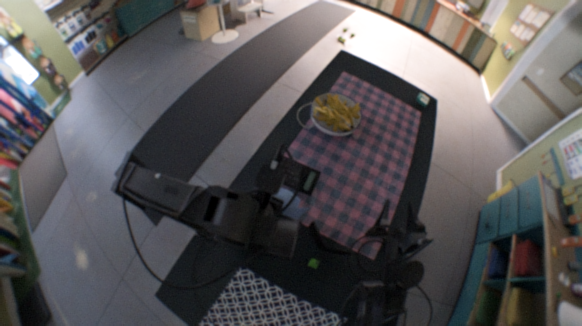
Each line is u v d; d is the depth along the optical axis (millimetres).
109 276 1043
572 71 942
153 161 1632
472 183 1680
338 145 863
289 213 599
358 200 752
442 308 1068
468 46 2791
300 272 620
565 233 497
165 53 2459
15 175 1236
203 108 1940
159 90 2072
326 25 2886
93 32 2088
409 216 473
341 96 944
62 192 1311
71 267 952
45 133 1685
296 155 831
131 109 1929
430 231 1447
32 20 1023
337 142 870
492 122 2219
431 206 1559
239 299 557
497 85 2182
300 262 637
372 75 1108
